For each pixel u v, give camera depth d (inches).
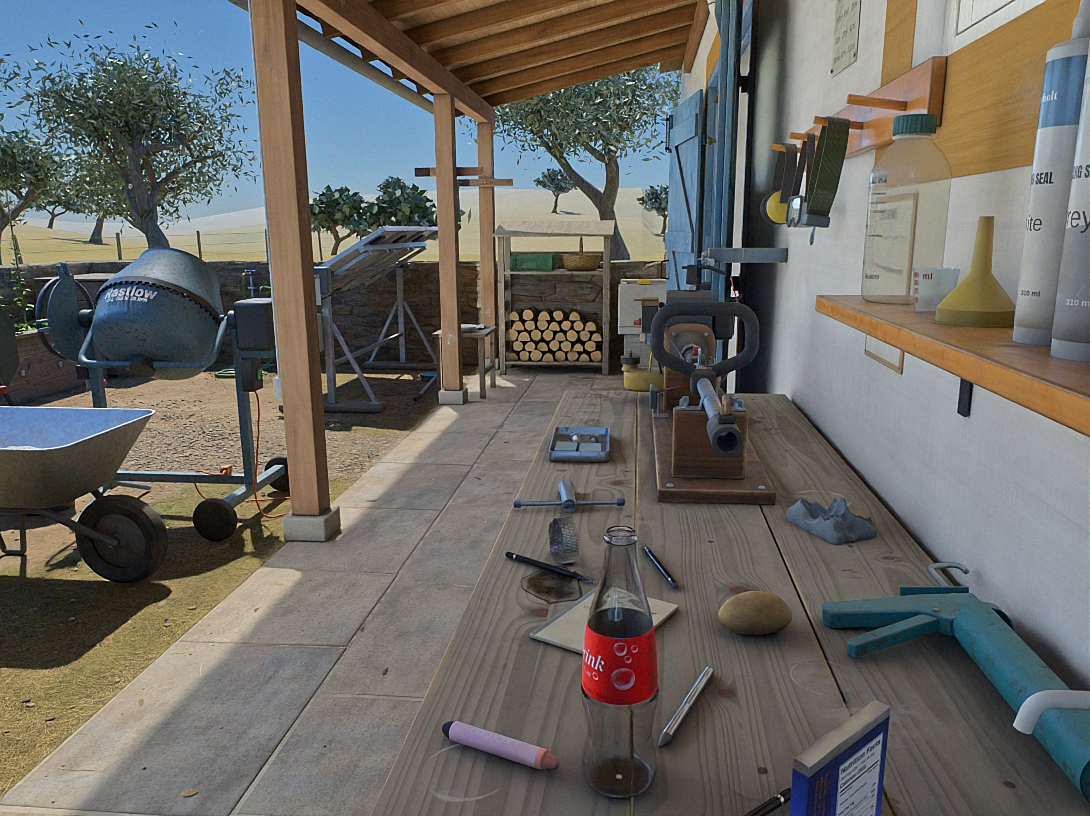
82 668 93.16
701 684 30.37
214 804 70.88
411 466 172.10
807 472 57.93
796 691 30.52
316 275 213.70
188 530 136.11
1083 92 20.96
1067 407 17.82
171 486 159.42
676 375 72.45
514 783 25.51
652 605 36.92
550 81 274.81
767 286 102.29
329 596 111.07
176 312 129.60
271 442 192.15
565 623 35.26
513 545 44.74
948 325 29.32
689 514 49.50
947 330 27.89
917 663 32.45
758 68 113.62
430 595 111.24
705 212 204.88
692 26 227.49
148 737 80.30
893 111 49.57
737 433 42.91
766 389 101.63
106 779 74.17
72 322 137.07
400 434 199.05
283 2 114.05
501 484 159.70
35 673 92.21
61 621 104.35
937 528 43.52
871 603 35.28
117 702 86.28
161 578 117.22
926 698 30.04
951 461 41.76
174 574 118.59
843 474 57.42
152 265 132.19
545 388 255.92
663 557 43.03
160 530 113.02
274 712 84.38
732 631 34.58
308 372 125.44
